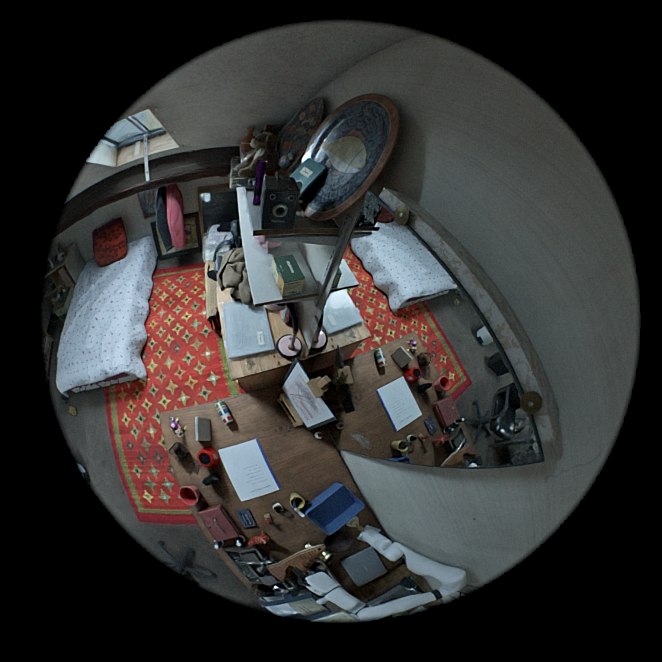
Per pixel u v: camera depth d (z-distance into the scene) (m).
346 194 0.370
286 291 0.621
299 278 0.603
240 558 0.351
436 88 0.138
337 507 0.746
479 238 0.221
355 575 0.428
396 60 0.136
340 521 0.657
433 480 0.369
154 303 1.616
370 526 0.697
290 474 0.801
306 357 0.950
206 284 1.627
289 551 0.497
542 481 0.118
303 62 0.200
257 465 0.770
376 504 0.713
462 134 0.166
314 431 0.985
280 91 0.371
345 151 0.368
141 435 0.904
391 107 0.216
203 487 0.577
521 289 0.183
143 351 1.314
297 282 0.612
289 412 1.001
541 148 0.076
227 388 1.543
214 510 0.487
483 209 0.199
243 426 0.865
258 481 0.719
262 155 0.498
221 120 0.514
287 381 0.874
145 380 1.154
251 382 0.971
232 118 0.529
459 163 0.198
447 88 0.124
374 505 0.738
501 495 0.188
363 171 0.332
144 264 1.465
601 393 0.066
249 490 0.671
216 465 0.681
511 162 0.128
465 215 0.228
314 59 0.188
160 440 0.991
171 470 0.888
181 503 0.738
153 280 1.739
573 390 0.113
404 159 0.280
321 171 0.428
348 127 0.344
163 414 0.695
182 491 0.471
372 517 0.746
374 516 0.779
